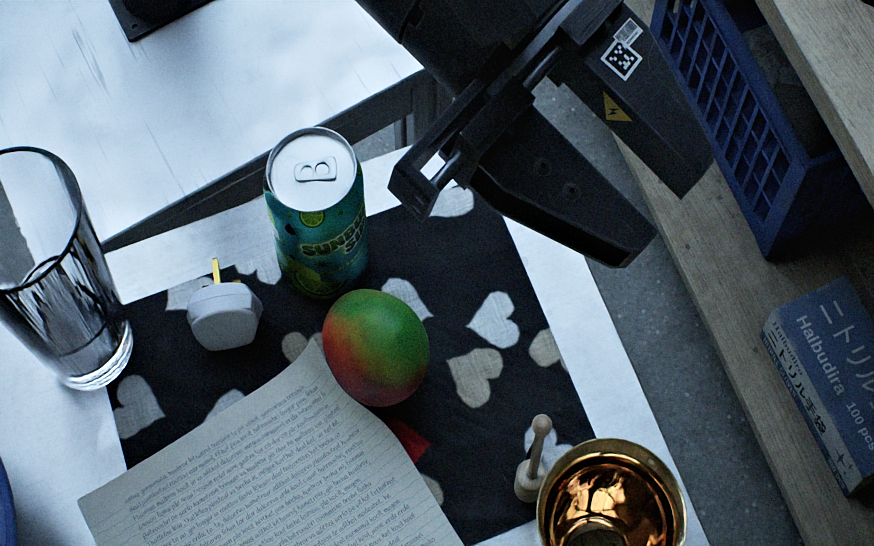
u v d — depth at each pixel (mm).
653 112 497
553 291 858
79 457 798
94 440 803
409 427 811
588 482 732
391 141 1921
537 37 498
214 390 820
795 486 1475
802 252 1619
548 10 411
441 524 782
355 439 804
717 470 1693
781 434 1505
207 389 820
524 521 784
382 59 978
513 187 478
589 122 1943
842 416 1441
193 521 779
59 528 776
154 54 978
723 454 1704
